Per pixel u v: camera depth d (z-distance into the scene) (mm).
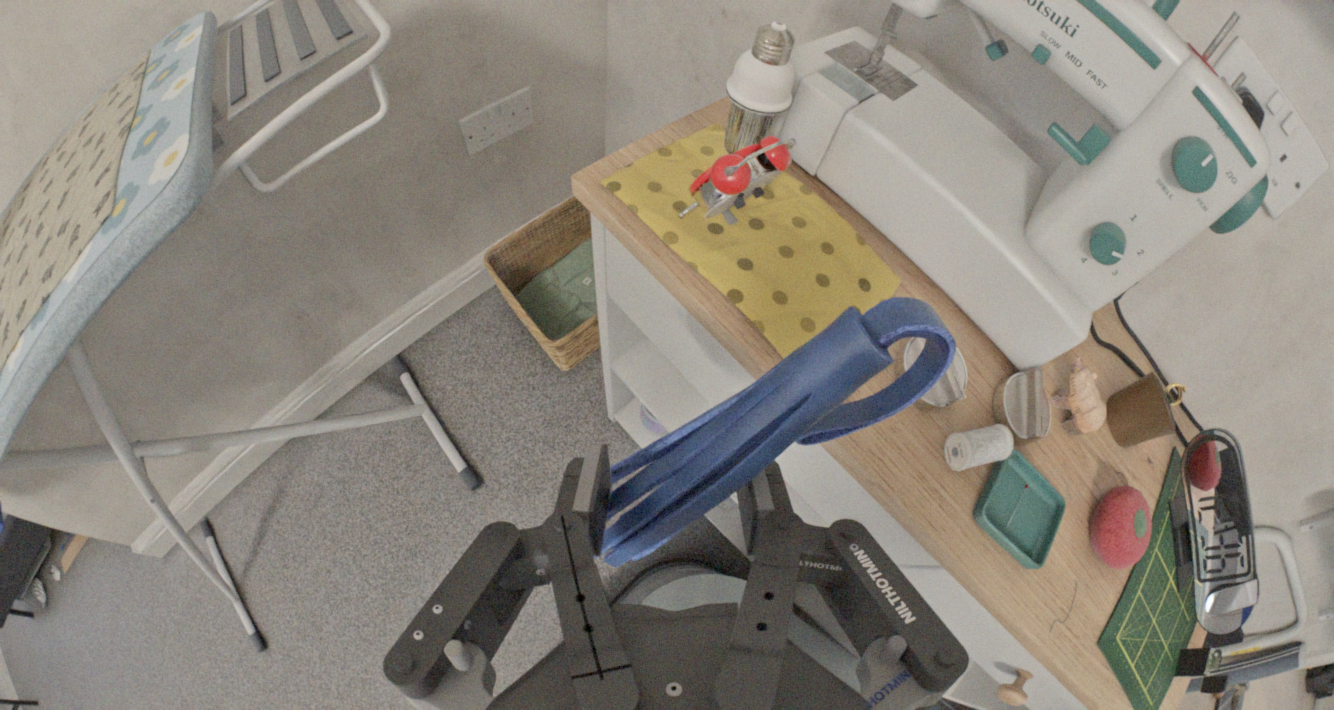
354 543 747
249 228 488
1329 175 106
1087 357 322
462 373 978
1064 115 327
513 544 111
